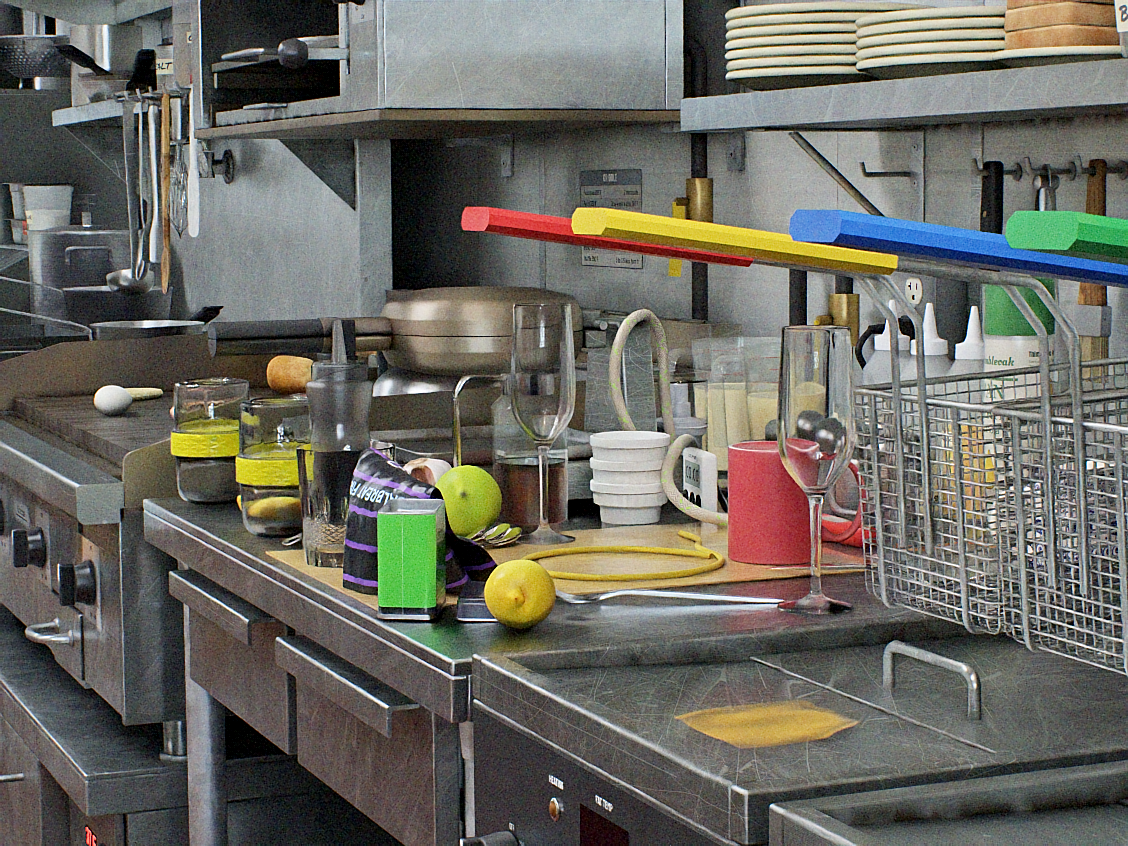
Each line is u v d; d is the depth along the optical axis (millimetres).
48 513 2906
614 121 2880
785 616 1759
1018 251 1038
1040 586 1480
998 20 2176
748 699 1475
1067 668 1563
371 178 3921
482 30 2800
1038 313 2153
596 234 1241
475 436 2548
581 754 1386
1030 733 1377
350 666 1876
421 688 1665
